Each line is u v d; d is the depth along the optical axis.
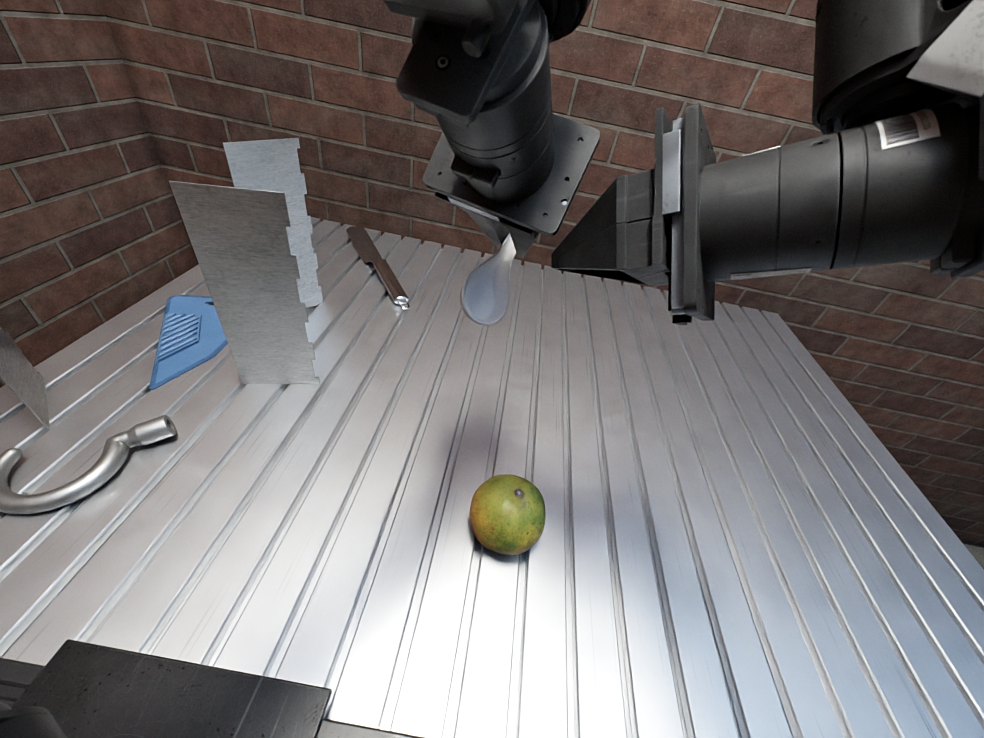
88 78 0.770
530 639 0.352
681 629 0.379
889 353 1.039
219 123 0.879
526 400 0.580
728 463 0.551
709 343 0.788
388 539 0.397
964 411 1.128
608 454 0.528
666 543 0.444
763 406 0.664
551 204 0.256
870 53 0.161
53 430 0.427
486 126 0.183
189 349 0.545
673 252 0.202
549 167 0.249
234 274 0.418
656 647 0.364
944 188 0.148
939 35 0.145
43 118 0.714
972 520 1.427
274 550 0.384
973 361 1.024
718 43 0.694
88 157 0.798
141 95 0.862
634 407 0.608
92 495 0.383
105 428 0.447
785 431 0.623
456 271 0.842
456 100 0.161
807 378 0.750
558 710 0.318
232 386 0.511
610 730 0.314
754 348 0.802
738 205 0.185
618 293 0.887
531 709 0.316
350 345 0.614
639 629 0.373
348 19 0.735
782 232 0.179
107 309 0.899
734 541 0.460
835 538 0.491
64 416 0.447
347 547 0.385
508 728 0.314
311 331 0.618
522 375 0.621
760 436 0.605
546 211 0.256
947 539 0.513
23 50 0.668
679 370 0.701
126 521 0.371
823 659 0.379
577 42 0.716
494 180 0.222
